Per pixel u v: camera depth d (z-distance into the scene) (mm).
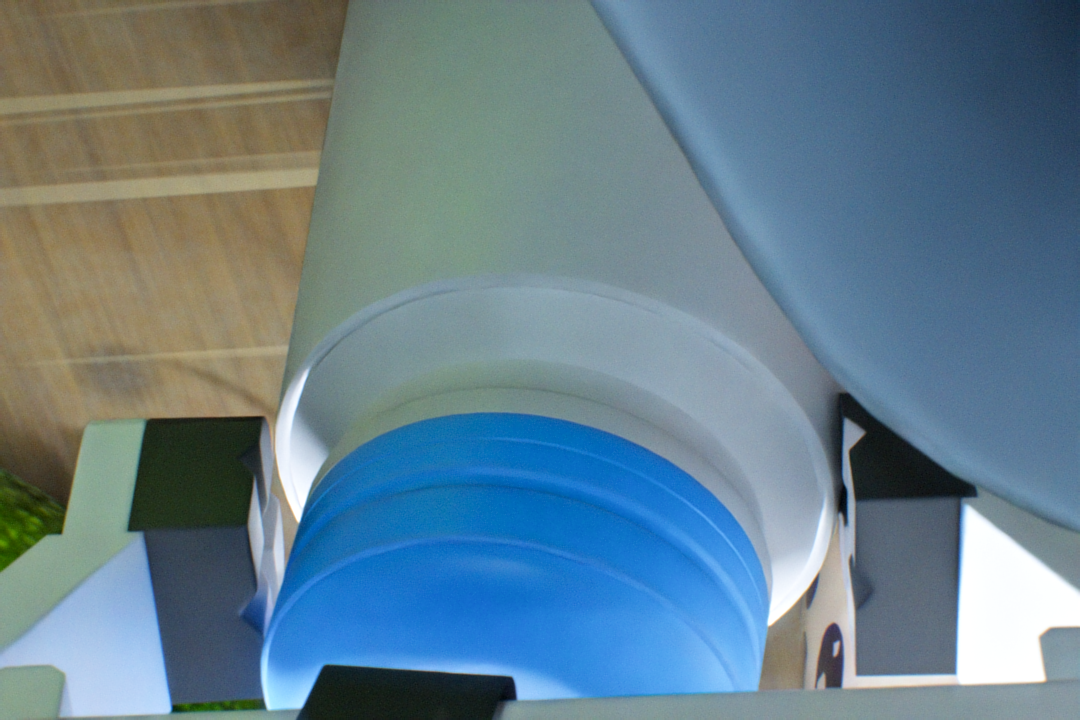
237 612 254
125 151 359
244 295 371
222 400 383
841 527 266
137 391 385
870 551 249
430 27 277
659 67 159
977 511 244
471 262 253
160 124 356
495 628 237
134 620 251
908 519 248
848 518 255
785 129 163
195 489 253
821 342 169
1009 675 248
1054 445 174
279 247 365
